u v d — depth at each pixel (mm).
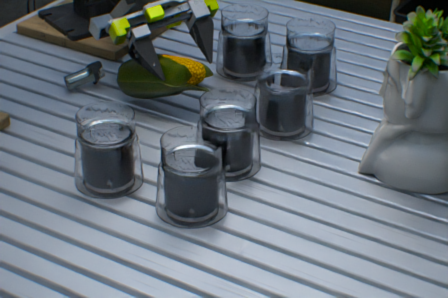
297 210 1160
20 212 1154
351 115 1364
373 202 1174
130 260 1074
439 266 1065
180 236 1122
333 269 1068
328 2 3634
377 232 1120
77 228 1126
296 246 1097
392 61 1151
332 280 1044
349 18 1663
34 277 1052
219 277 1061
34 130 1325
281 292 1026
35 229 1139
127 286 1035
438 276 1050
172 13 1333
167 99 1404
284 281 1042
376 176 1217
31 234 1116
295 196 1185
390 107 1170
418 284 1038
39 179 1217
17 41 1578
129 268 1061
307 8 1702
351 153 1274
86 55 1533
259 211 1157
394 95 1161
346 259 1076
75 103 1396
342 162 1254
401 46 1187
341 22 1648
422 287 1034
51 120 1349
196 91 1426
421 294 1024
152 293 1024
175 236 1126
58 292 1041
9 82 1454
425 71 1111
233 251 1088
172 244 1099
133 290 1031
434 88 1127
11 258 1076
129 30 1330
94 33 1434
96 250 1095
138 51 1307
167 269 1060
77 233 1117
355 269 1060
